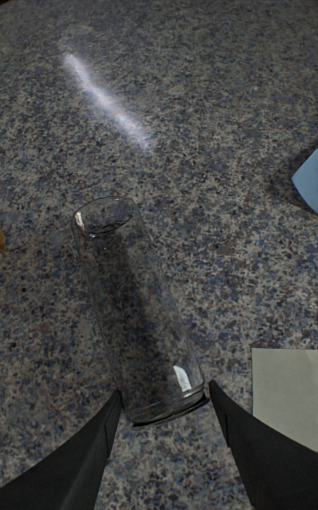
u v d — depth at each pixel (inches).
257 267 10.11
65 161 12.07
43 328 9.59
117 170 11.80
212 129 12.42
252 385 8.74
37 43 15.34
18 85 14.03
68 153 12.22
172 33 15.12
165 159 11.92
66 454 4.41
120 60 14.37
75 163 12.01
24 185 11.71
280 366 8.88
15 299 9.98
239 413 5.41
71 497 3.43
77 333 9.50
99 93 13.49
